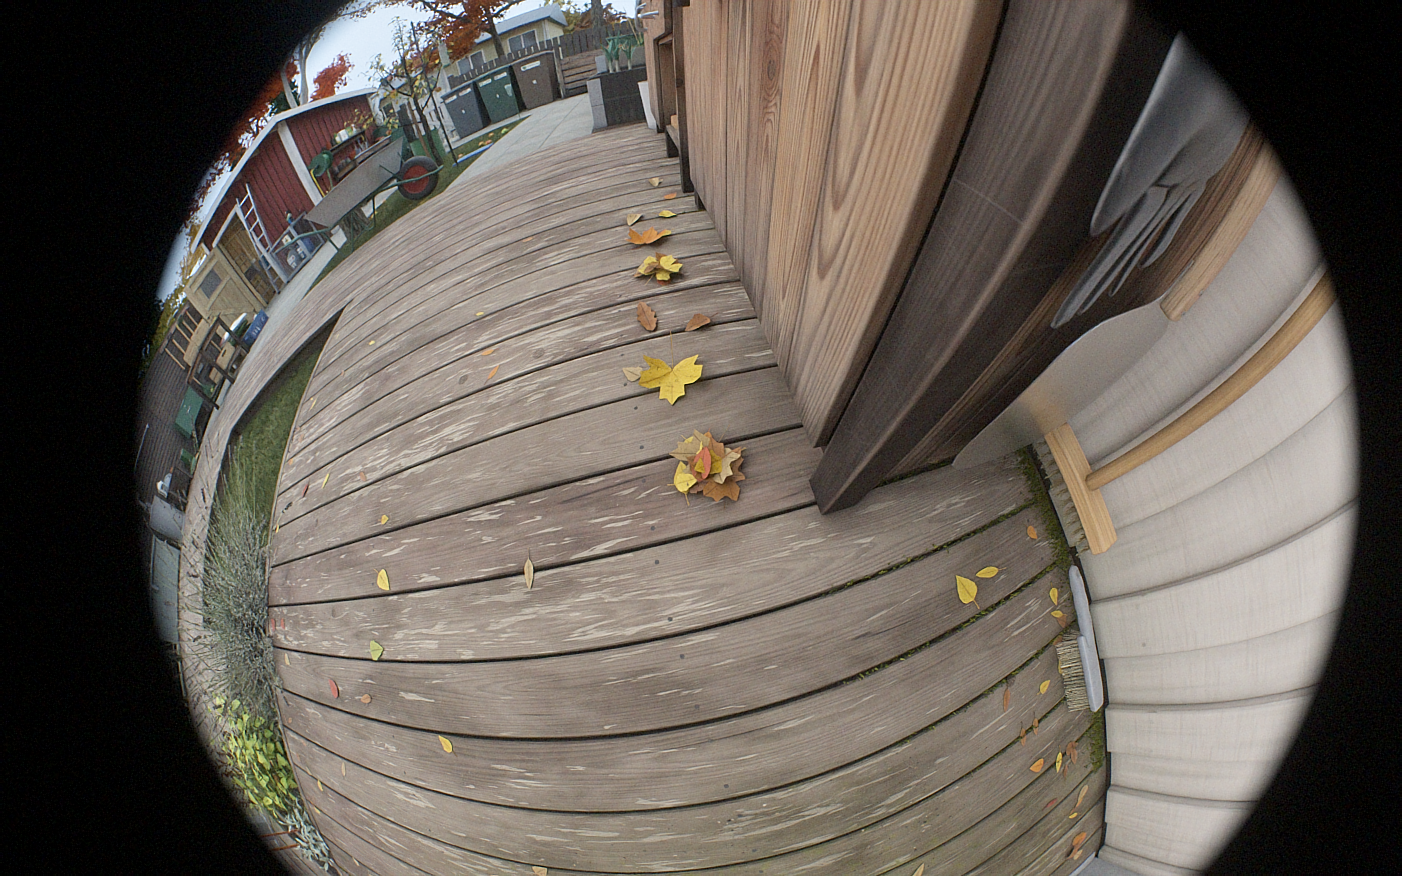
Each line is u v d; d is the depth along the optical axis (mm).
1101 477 310
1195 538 193
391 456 480
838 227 206
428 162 1091
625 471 489
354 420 512
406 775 234
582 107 2063
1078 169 57
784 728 356
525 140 1529
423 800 220
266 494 485
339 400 539
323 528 396
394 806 185
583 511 462
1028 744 316
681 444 484
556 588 416
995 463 517
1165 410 237
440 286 706
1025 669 373
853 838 278
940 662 388
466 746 295
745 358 579
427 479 467
